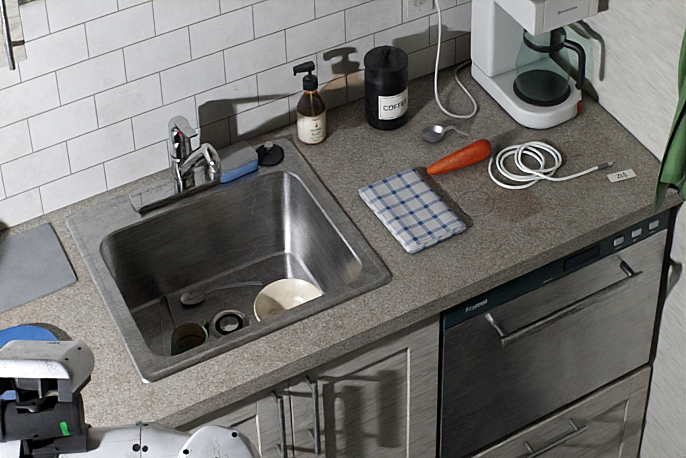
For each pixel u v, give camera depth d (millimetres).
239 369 2374
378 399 2602
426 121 2924
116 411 2303
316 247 2773
